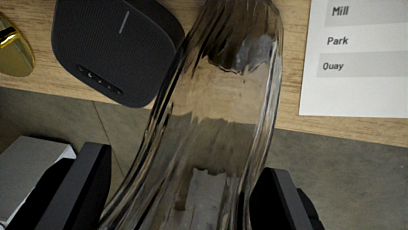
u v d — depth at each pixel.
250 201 0.089
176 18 0.232
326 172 1.761
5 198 1.792
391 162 1.563
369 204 1.902
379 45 0.207
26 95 1.920
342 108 0.257
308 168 1.774
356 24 0.200
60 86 0.331
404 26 0.194
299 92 0.256
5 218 1.681
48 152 2.107
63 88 0.332
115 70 0.249
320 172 1.775
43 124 2.144
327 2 0.194
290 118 0.282
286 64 0.239
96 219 0.070
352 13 0.195
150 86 0.254
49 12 0.257
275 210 0.070
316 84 0.245
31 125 2.198
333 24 0.204
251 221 0.085
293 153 1.703
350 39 0.209
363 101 0.246
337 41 0.212
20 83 0.345
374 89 0.235
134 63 0.238
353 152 1.576
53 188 0.060
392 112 0.247
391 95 0.235
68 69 0.263
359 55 0.216
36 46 0.292
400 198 1.776
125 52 0.232
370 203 1.891
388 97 0.237
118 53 0.234
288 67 0.240
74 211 0.052
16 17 0.270
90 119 1.946
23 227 0.051
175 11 0.227
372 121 0.261
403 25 0.193
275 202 0.070
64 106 1.908
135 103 0.276
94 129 2.025
